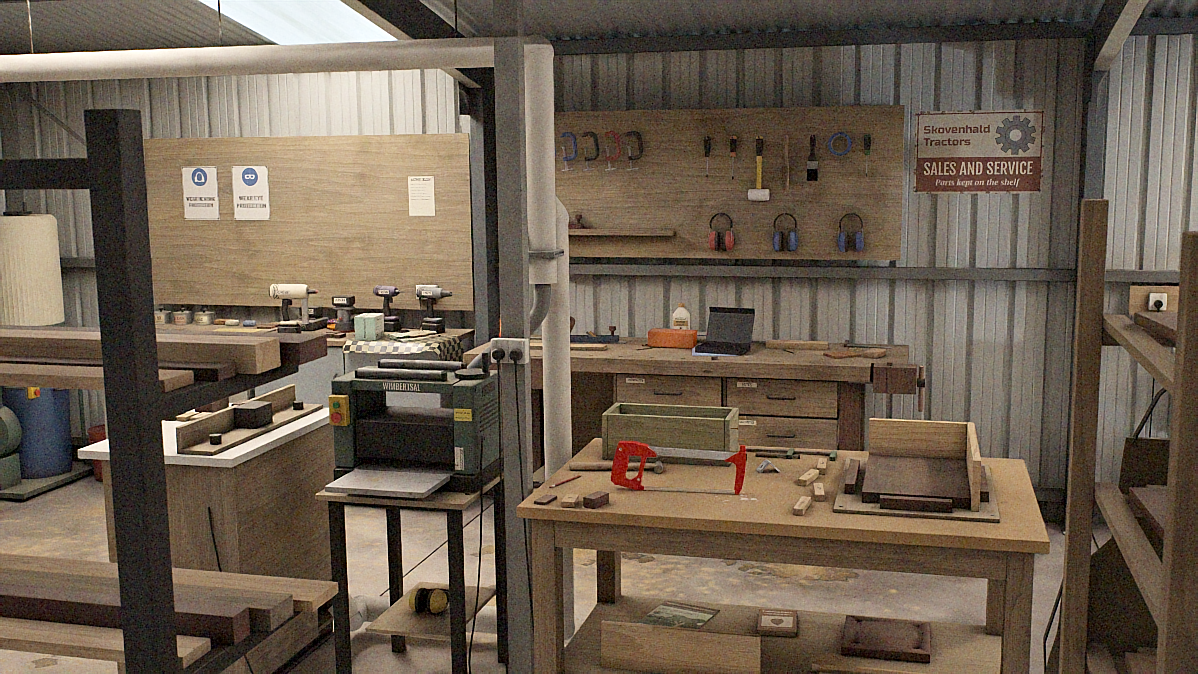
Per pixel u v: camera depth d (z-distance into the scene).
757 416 5.661
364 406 4.156
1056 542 5.719
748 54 6.089
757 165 6.004
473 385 3.950
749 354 5.792
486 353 4.050
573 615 4.497
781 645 4.026
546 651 3.706
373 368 4.071
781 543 3.468
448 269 6.586
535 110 4.045
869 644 3.946
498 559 4.380
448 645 4.605
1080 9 5.532
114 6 6.025
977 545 3.290
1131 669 2.044
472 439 3.965
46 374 1.712
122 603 1.620
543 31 6.223
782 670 3.832
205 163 6.869
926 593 5.083
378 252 6.677
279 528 4.256
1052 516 6.045
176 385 1.690
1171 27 5.520
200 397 1.712
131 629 1.623
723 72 6.134
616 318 6.471
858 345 5.974
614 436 4.133
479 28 6.204
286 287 6.378
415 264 6.632
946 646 4.001
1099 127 5.540
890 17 5.746
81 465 7.180
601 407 6.418
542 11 5.852
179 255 7.000
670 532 3.549
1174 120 5.640
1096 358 2.091
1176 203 5.688
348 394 4.056
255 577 2.045
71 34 6.601
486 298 6.431
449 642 4.633
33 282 6.741
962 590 5.113
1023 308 5.933
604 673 3.826
